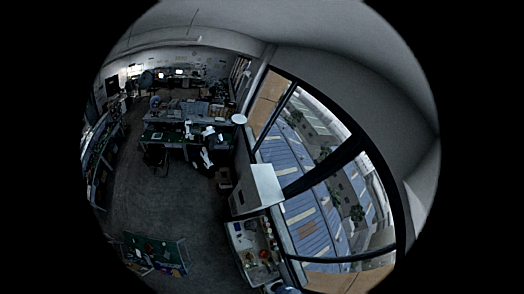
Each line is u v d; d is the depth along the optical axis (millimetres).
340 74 546
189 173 2292
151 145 1949
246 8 269
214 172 2378
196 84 5236
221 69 5301
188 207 1761
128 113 1854
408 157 155
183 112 1972
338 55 495
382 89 274
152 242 487
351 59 405
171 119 1749
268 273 911
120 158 1102
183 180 2097
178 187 1921
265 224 1260
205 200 2072
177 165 2238
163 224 1163
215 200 2187
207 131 1717
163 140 1687
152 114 1532
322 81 717
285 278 742
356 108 495
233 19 510
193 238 1340
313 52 719
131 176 1206
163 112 1697
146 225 853
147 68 2499
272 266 971
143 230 711
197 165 2400
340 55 478
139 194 1160
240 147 2536
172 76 3865
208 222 1759
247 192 1257
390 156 286
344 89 552
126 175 1091
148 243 405
